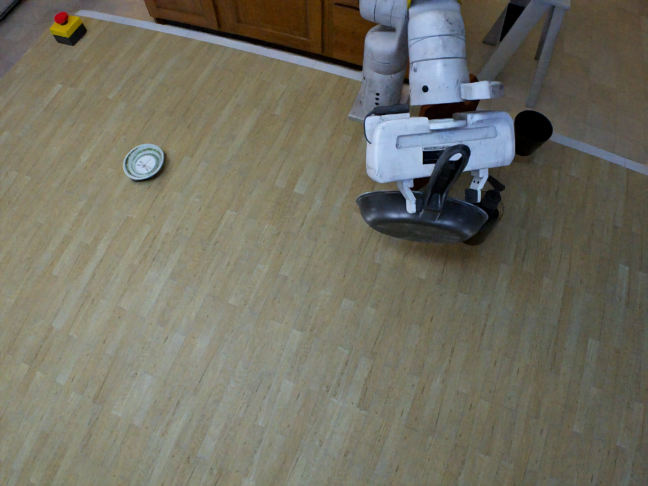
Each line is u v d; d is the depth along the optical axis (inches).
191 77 42.76
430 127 20.58
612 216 35.61
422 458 28.31
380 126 20.11
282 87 41.88
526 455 28.13
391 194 23.69
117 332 32.17
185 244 35.12
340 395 30.16
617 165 37.80
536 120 35.92
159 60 43.97
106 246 35.16
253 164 38.20
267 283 33.66
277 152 38.68
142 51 44.66
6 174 38.50
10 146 39.90
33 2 94.23
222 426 29.37
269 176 37.65
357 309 32.71
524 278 33.46
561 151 38.44
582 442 28.29
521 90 78.52
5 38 89.02
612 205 36.06
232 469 28.19
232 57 43.80
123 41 45.50
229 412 29.76
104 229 35.82
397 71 34.15
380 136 20.15
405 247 34.72
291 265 34.24
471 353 31.17
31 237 35.64
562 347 31.14
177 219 36.08
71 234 35.68
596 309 32.27
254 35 77.19
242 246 34.97
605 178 37.21
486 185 36.99
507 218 35.65
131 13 89.91
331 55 76.05
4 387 30.34
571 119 75.67
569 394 29.71
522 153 36.45
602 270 33.59
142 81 42.77
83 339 31.94
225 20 77.34
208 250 34.87
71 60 44.62
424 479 27.74
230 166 38.16
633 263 33.78
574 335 31.49
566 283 33.21
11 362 31.15
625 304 32.36
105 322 32.50
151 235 35.51
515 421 29.10
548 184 36.98
